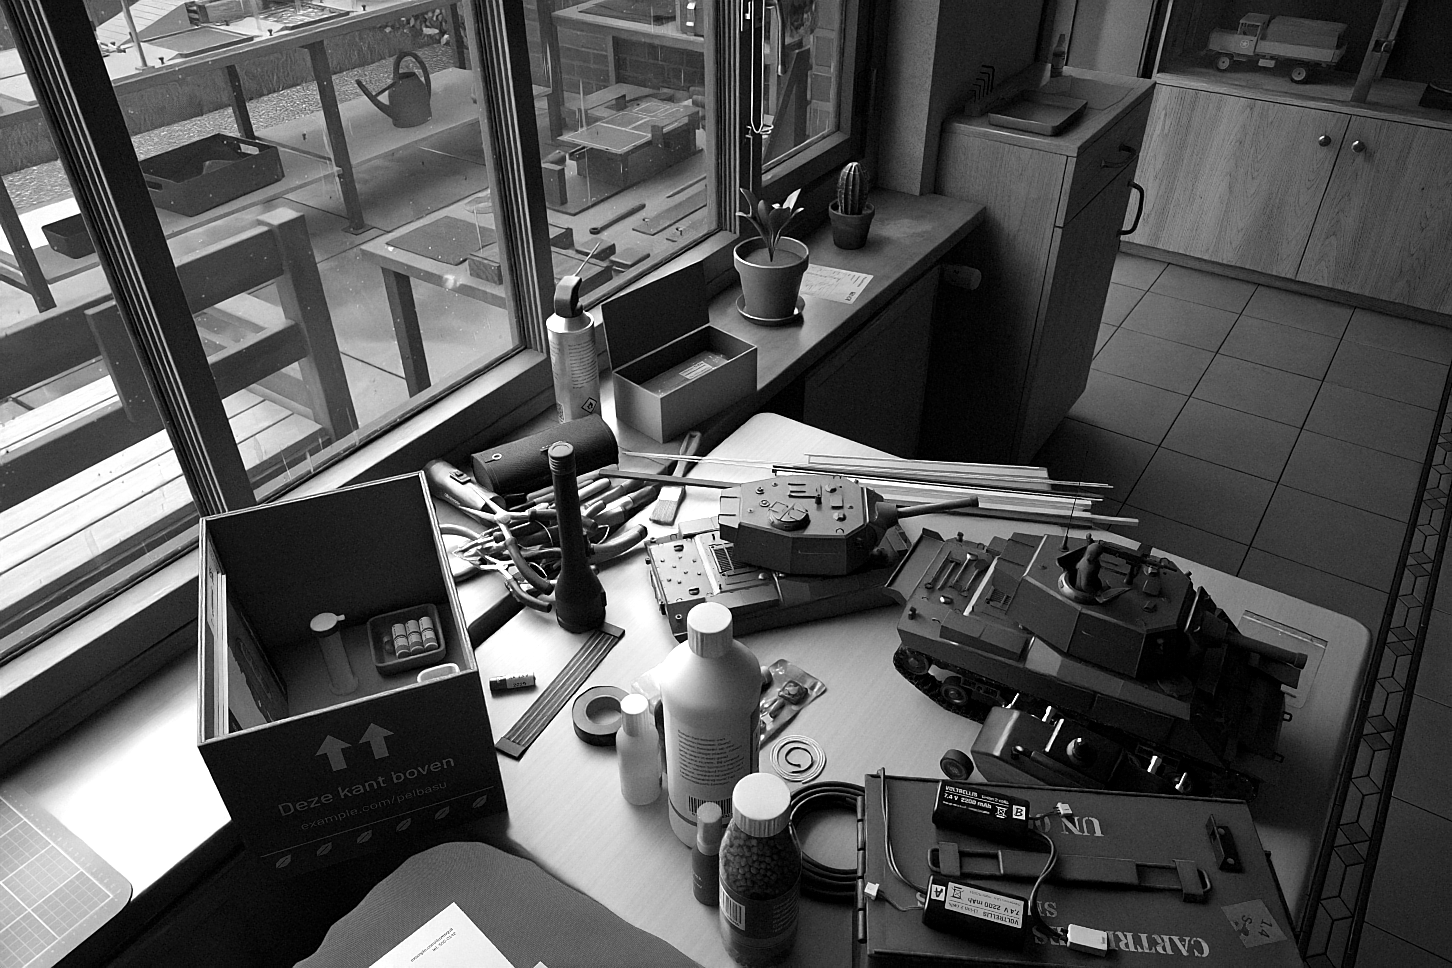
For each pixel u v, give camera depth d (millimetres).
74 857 1011
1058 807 822
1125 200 2605
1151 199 3635
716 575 1261
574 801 1061
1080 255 2419
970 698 1154
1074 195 2209
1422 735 2071
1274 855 1008
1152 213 3657
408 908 857
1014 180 2225
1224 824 814
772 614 1235
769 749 1112
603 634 1244
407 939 833
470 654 948
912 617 1114
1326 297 3526
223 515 1111
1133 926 747
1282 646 1225
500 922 849
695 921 958
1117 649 1014
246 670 1033
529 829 1036
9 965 926
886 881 777
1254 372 3161
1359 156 3225
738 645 917
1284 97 3257
